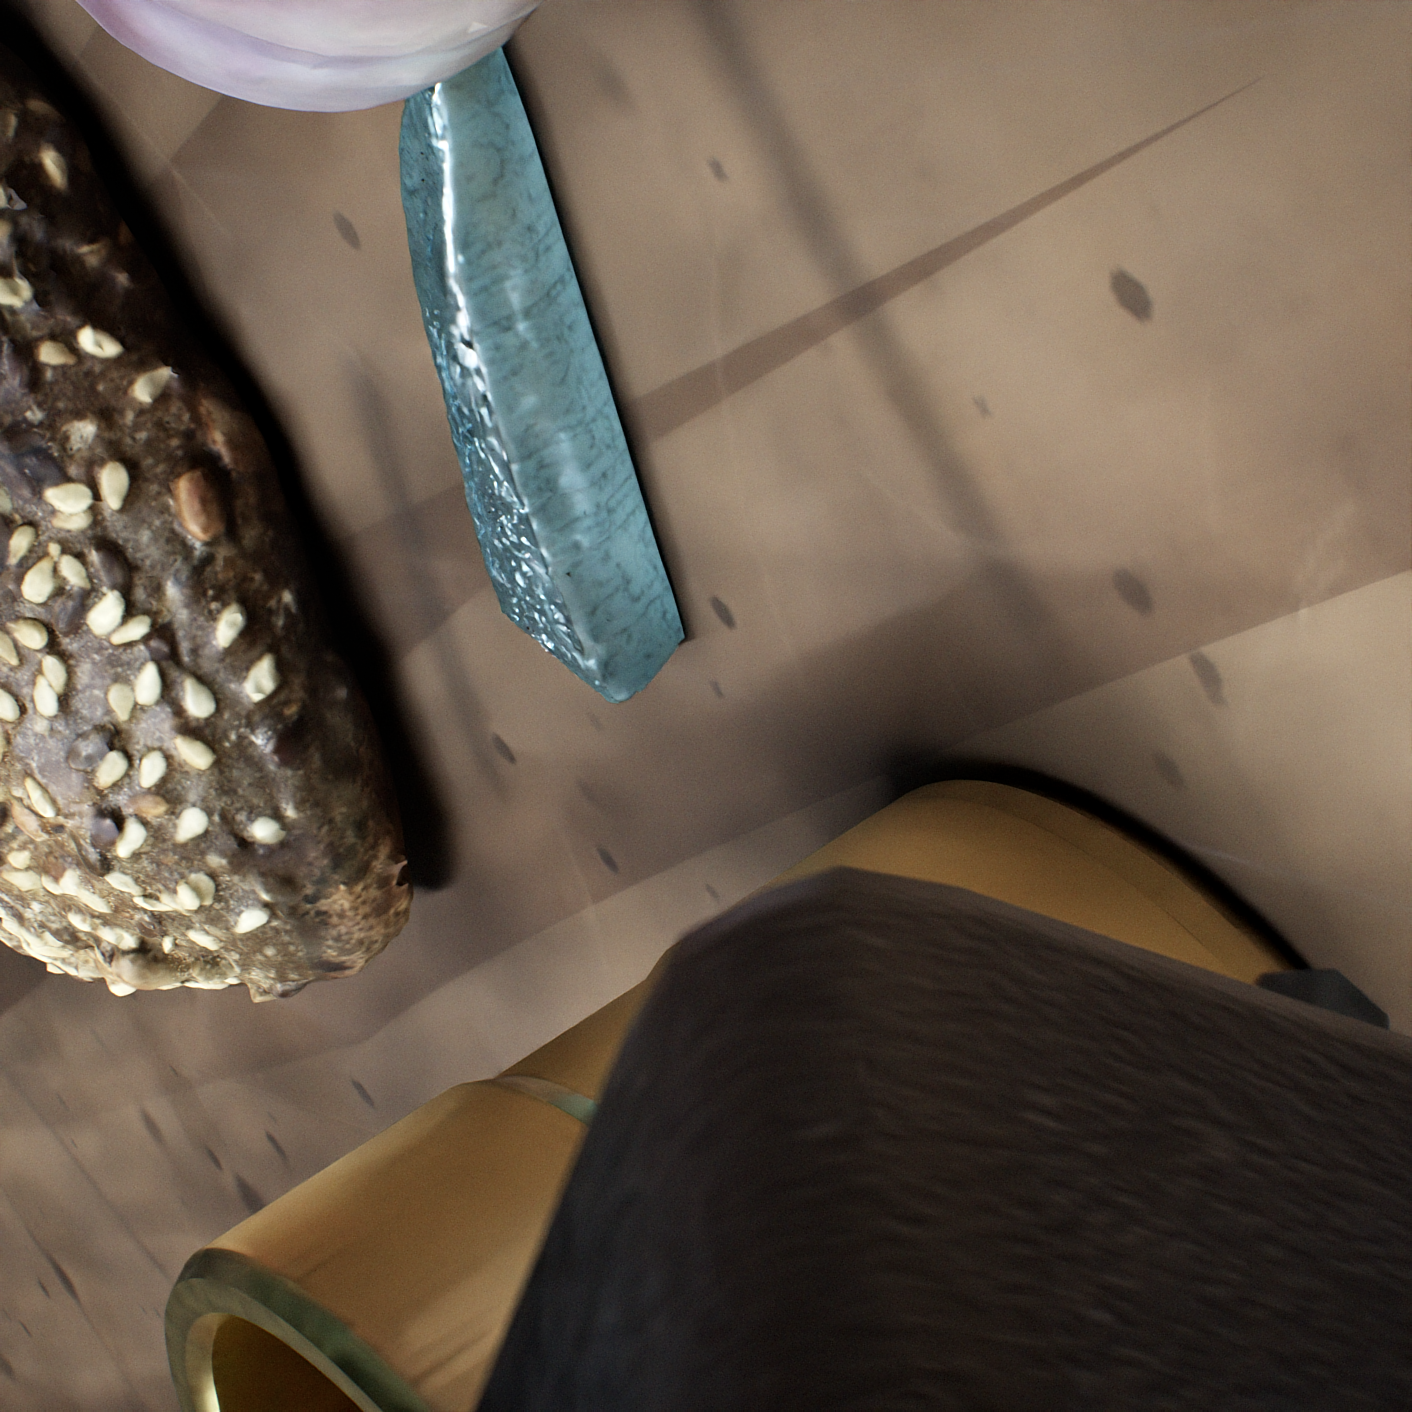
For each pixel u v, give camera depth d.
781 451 0.299
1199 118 0.235
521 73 0.303
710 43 0.277
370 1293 0.260
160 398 0.372
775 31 0.269
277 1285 0.265
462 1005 0.421
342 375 0.361
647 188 0.296
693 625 0.327
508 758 0.374
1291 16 0.223
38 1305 0.675
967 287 0.266
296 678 0.378
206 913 0.389
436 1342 0.256
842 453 0.292
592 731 0.355
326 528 0.383
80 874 0.390
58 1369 0.689
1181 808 0.278
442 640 0.373
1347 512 0.243
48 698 0.378
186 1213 0.559
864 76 0.263
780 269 0.286
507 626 0.358
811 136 0.273
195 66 0.255
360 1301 0.260
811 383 0.290
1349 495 0.242
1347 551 0.245
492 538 0.322
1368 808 0.258
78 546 0.373
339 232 0.345
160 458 0.372
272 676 0.377
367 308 0.349
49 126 0.373
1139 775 0.280
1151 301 0.249
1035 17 0.244
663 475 0.318
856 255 0.276
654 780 0.349
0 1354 0.723
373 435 0.361
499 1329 0.256
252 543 0.376
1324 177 0.228
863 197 0.271
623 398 0.317
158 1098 0.541
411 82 0.259
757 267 0.288
